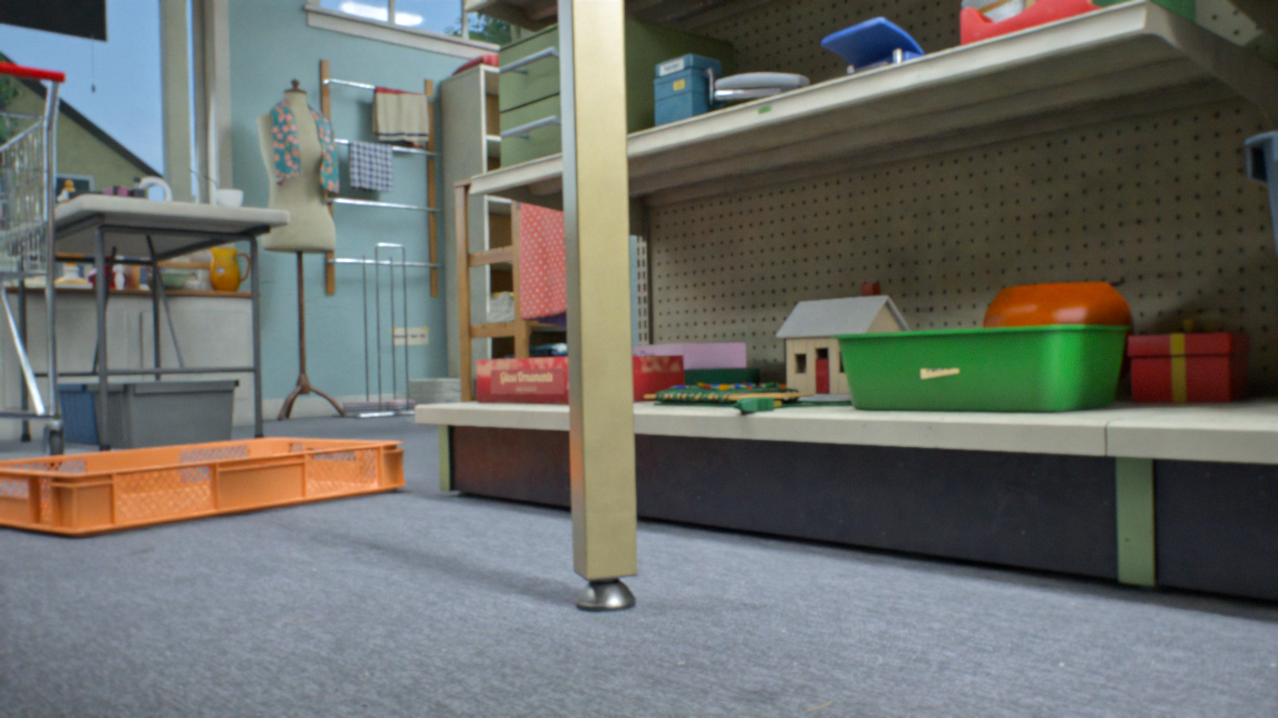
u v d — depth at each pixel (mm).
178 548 1390
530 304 2690
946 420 1066
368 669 805
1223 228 1379
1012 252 1597
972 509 1114
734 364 1889
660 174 1917
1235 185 1367
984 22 1208
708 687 739
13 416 2774
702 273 2080
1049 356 1070
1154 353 1252
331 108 5395
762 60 1954
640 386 1696
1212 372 1216
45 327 4070
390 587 1107
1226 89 1359
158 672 811
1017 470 1076
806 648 833
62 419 3803
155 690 765
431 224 5757
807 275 1887
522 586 1095
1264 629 855
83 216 3102
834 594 1021
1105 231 1493
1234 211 1369
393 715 696
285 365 5213
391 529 1509
